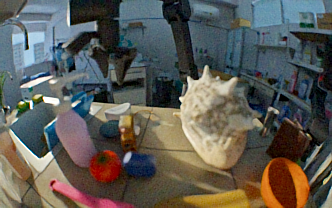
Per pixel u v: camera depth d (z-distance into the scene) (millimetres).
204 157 197
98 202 103
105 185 150
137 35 2797
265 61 1435
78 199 94
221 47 2706
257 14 1404
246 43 1578
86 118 330
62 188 101
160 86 2256
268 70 1383
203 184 162
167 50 2914
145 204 130
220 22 2412
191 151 240
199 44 2757
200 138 220
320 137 77
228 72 2259
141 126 319
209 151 198
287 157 131
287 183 93
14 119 226
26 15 1076
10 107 1119
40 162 139
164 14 328
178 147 250
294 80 660
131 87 1426
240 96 193
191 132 242
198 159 217
